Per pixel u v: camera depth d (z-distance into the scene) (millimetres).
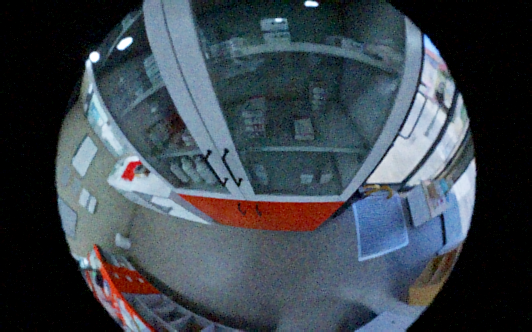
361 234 1114
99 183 829
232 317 744
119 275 379
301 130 364
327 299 778
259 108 316
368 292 670
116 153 1053
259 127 371
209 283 1004
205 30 218
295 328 611
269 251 1201
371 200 1317
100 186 849
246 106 334
